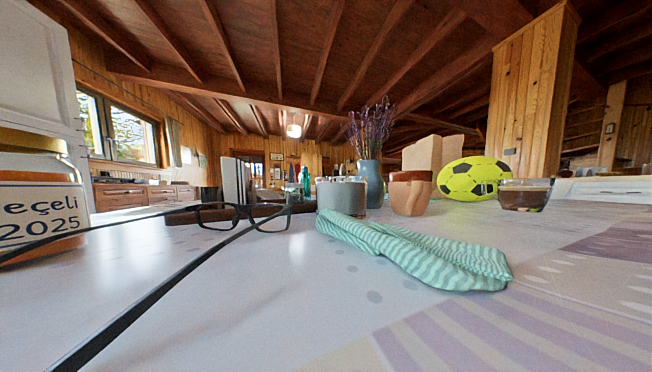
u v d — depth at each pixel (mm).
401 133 4045
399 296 70
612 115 1921
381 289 75
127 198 1378
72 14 1244
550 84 1044
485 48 1400
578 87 1858
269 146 4141
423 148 673
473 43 1488
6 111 720
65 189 113
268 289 76
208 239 149
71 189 116
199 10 1218
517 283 78
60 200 110
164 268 96
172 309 64
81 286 78
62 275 88
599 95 2022
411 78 1989
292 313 61
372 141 351
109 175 1535
